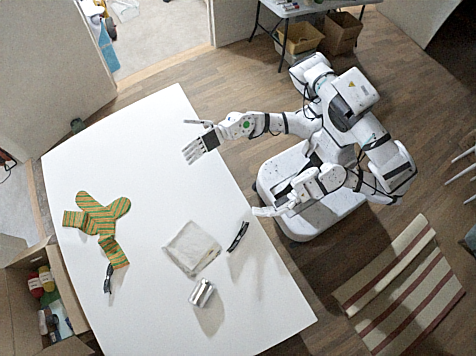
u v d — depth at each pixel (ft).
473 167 5.428
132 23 8.961
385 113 7.478
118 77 7.822
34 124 5.771
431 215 6.293
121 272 3.438
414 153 6.997
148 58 8.115
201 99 7.461
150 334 3.127
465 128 7.501
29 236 5.851
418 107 7.674
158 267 3.493
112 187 3.900
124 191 3.881
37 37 4.236
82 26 4.813
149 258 3.533
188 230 3.653
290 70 3.187
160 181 3.951
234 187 3.938
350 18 7.617
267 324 3.237
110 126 4.300
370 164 2.787
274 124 3.799
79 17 4.574
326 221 4.986
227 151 6.872
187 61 8.030
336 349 5.087
